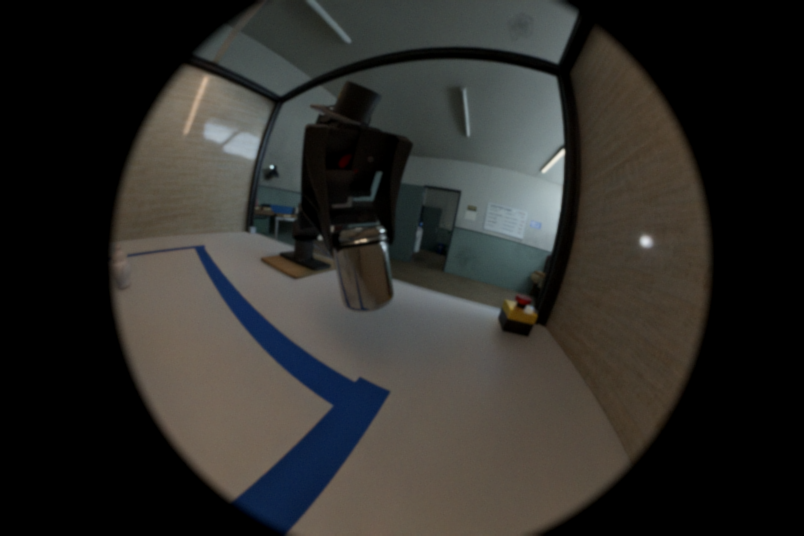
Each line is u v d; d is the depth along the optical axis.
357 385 0.154
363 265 0.160
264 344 0.159
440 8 0.441
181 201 0.339
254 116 0.531
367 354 0.208
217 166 0.470
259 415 0.078
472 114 1.985
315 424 0.096
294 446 0.068
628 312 0.124
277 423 0.080
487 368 0.213
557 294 0.352
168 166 0.214
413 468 0.076
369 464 0.074
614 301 0.160
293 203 2.062
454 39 0.772
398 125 2.760
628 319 0.121
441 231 7.911
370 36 0.803
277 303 0.255
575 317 0.258
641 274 0.112
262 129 0.621
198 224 0.462
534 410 0.131
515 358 0.238
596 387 0.131
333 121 0.202
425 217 7.968
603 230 0.213
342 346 0.210
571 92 0.233
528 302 0.320
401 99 1.947
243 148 0.569
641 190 0.107
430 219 7.895
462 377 0.193
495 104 1.602
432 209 7.805
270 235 1.846
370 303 0.167
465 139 2.803
